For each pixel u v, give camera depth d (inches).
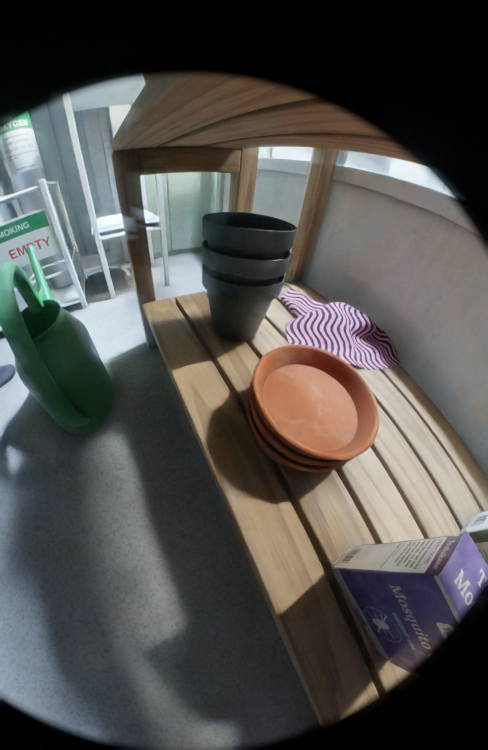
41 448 15.25
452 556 2.66
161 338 13.84
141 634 8.94
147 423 16.33
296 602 6.12
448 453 8.78
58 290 27.23
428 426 9.89
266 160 16.20
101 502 13.16
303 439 7.88
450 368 10.16
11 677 6.54
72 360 11.71
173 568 11.04
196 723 6.00
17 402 17.81
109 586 10.39
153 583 10.57
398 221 9.58
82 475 14.14
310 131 3.37
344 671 4.38
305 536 7.44
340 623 5.44
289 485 8.70
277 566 6.92
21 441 15.58
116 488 13.69
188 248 35.47
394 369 12.36
